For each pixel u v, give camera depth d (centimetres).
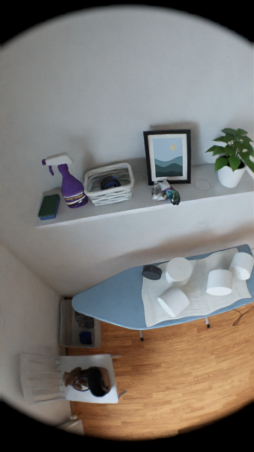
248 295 91.0
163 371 137.9
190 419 97.2
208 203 100.3
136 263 143.3
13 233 103.8
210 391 114.4
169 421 100.0
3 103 48.6
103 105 57.4
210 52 41.3
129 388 130.4
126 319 95.8
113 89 53.1
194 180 74.0
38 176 76.6
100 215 69.6
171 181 72.8
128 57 44.2
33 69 42.0
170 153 66.5
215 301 93.7
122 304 101.4
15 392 67.3
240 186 69.1
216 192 68.7
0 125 54.9
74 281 160.4
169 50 42.2
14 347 90.2
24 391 68.1
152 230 113.8
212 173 75.4
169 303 85.7
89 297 106.1
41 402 72.5
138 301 101.3
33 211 92.1
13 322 99.9
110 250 126.1
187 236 122.6
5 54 33.8
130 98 56.2
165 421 100.7
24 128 58.7
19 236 106.5
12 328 96.5
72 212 72.3
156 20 32.9
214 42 37.6
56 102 53.7
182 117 62.7
